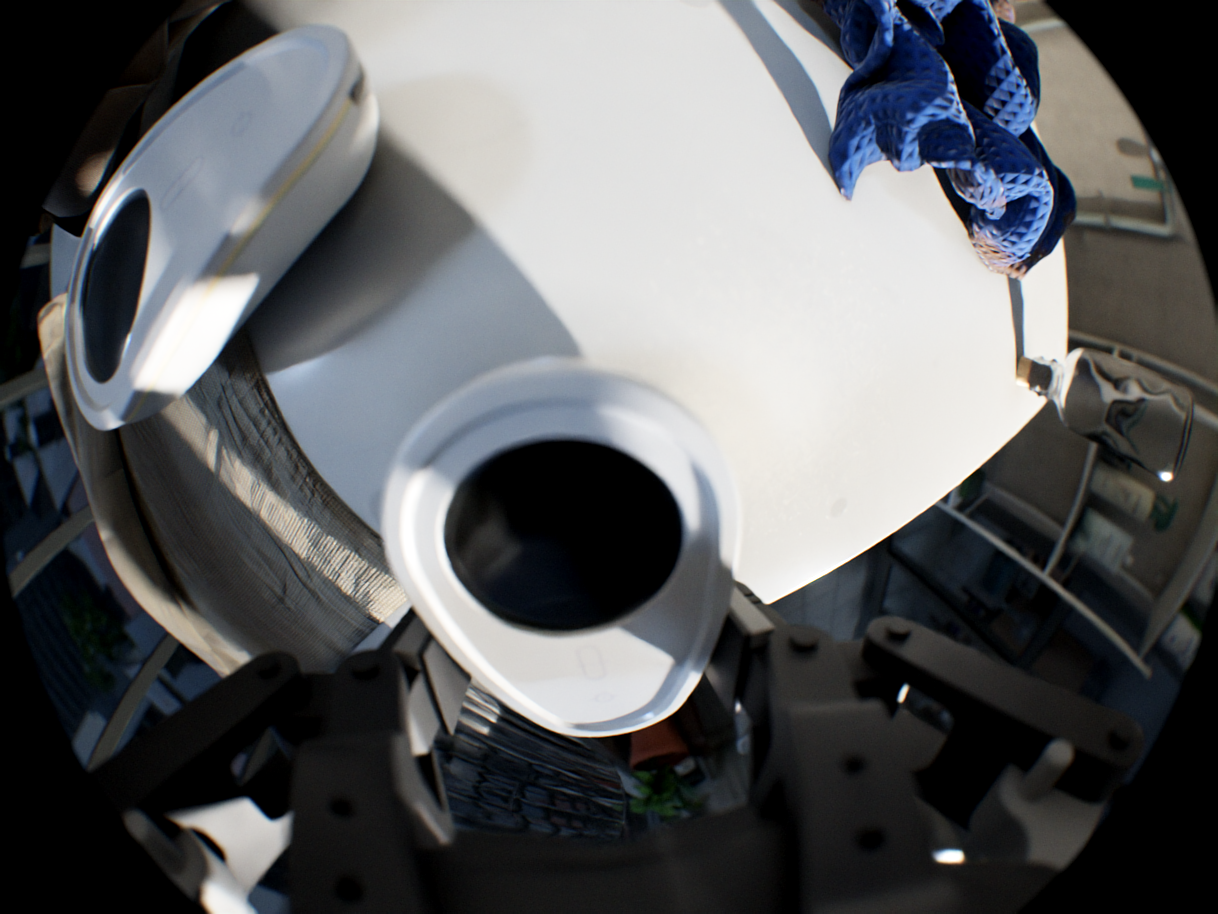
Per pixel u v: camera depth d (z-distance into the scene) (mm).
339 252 55
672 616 62
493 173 56
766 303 74
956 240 72
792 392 83
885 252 72
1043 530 462
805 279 73
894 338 81
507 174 56
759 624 58
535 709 68
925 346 84
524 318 68
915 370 87
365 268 58
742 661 56
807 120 57
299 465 69
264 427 63
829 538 104
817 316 76
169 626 64
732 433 84
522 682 64
